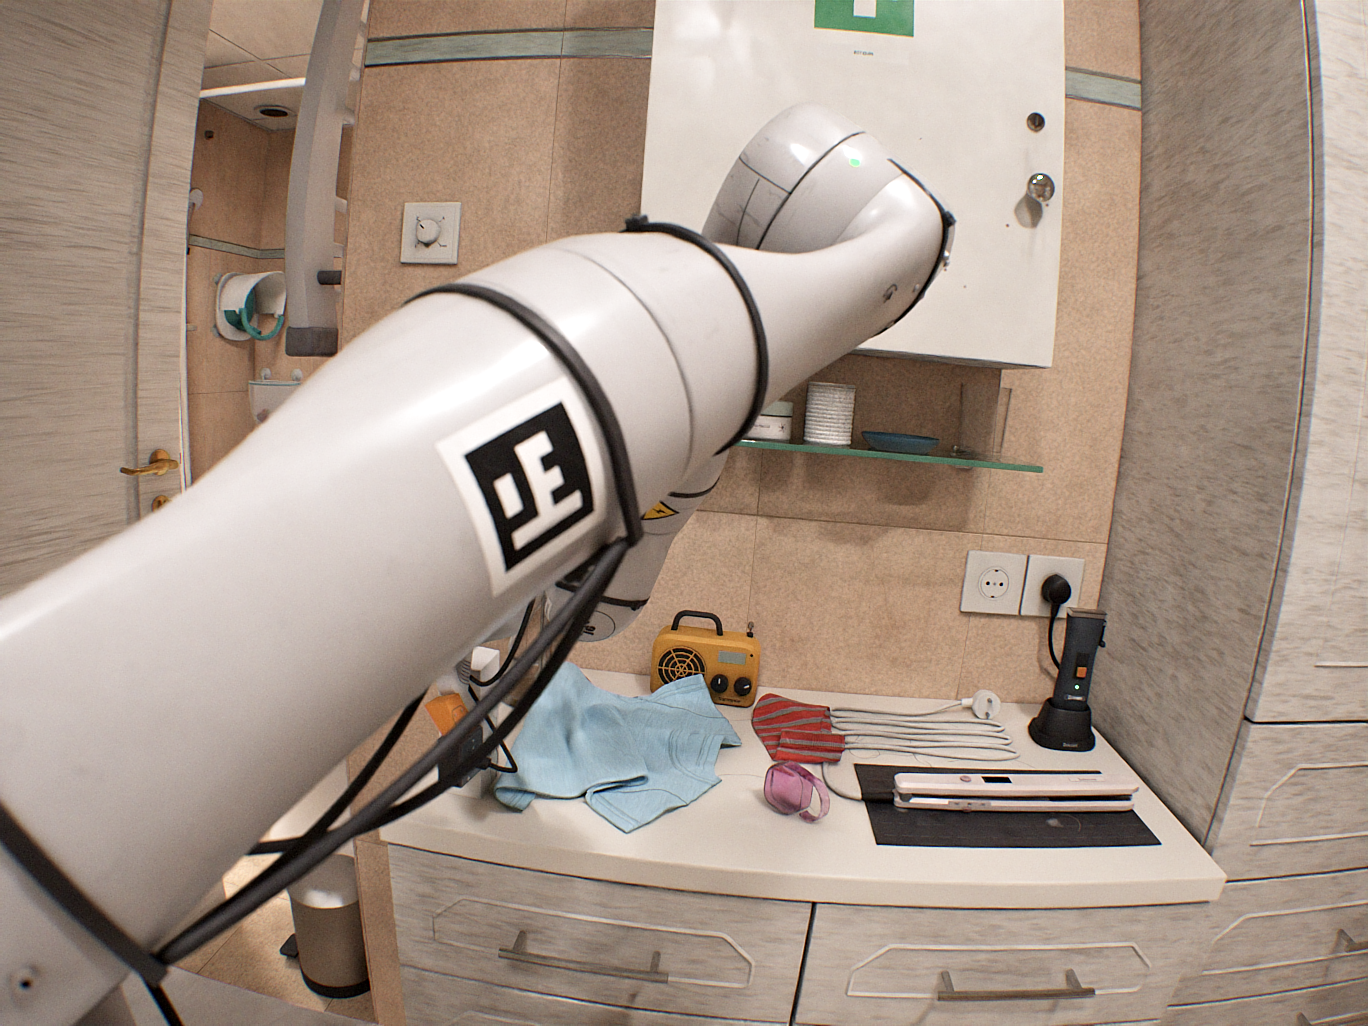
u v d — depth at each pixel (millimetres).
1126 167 893
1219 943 640
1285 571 587
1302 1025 644
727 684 952
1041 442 959
